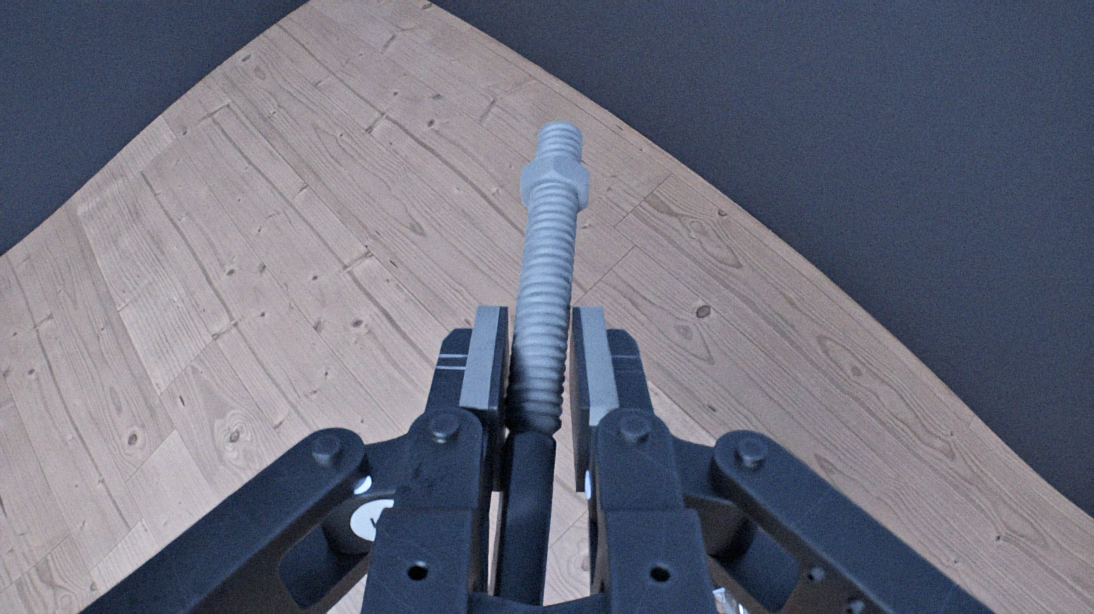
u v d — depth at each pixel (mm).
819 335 427
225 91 569
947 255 323
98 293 473
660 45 401
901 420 396
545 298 120
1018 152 234
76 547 375
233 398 426
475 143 511
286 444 410
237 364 437
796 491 77
